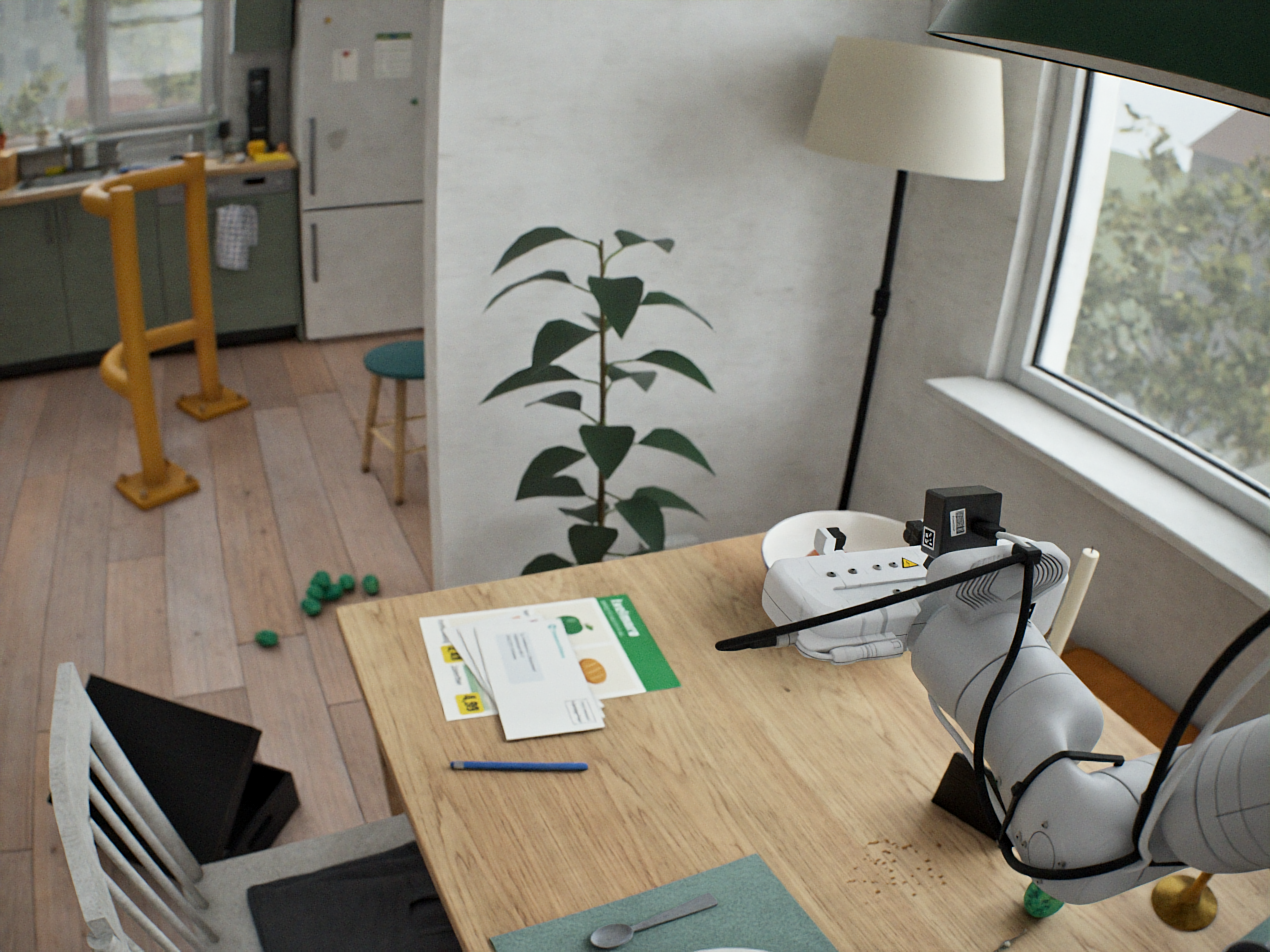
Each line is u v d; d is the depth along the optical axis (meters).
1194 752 0.319
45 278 3.526
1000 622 0.510
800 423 2.241
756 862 0.895
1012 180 1.728
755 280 1.987
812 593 0.560
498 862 0.880
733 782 1.002
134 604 2.360
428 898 1.125
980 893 0.858
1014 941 0.798
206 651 2.221
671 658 1.195
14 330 3.567
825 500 2.406
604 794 0.976
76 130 3.753
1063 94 1.596
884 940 0.807
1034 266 1.785
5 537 2.584
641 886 0.864
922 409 2.129
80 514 2.747
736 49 1.692
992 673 0.486
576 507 2.101
